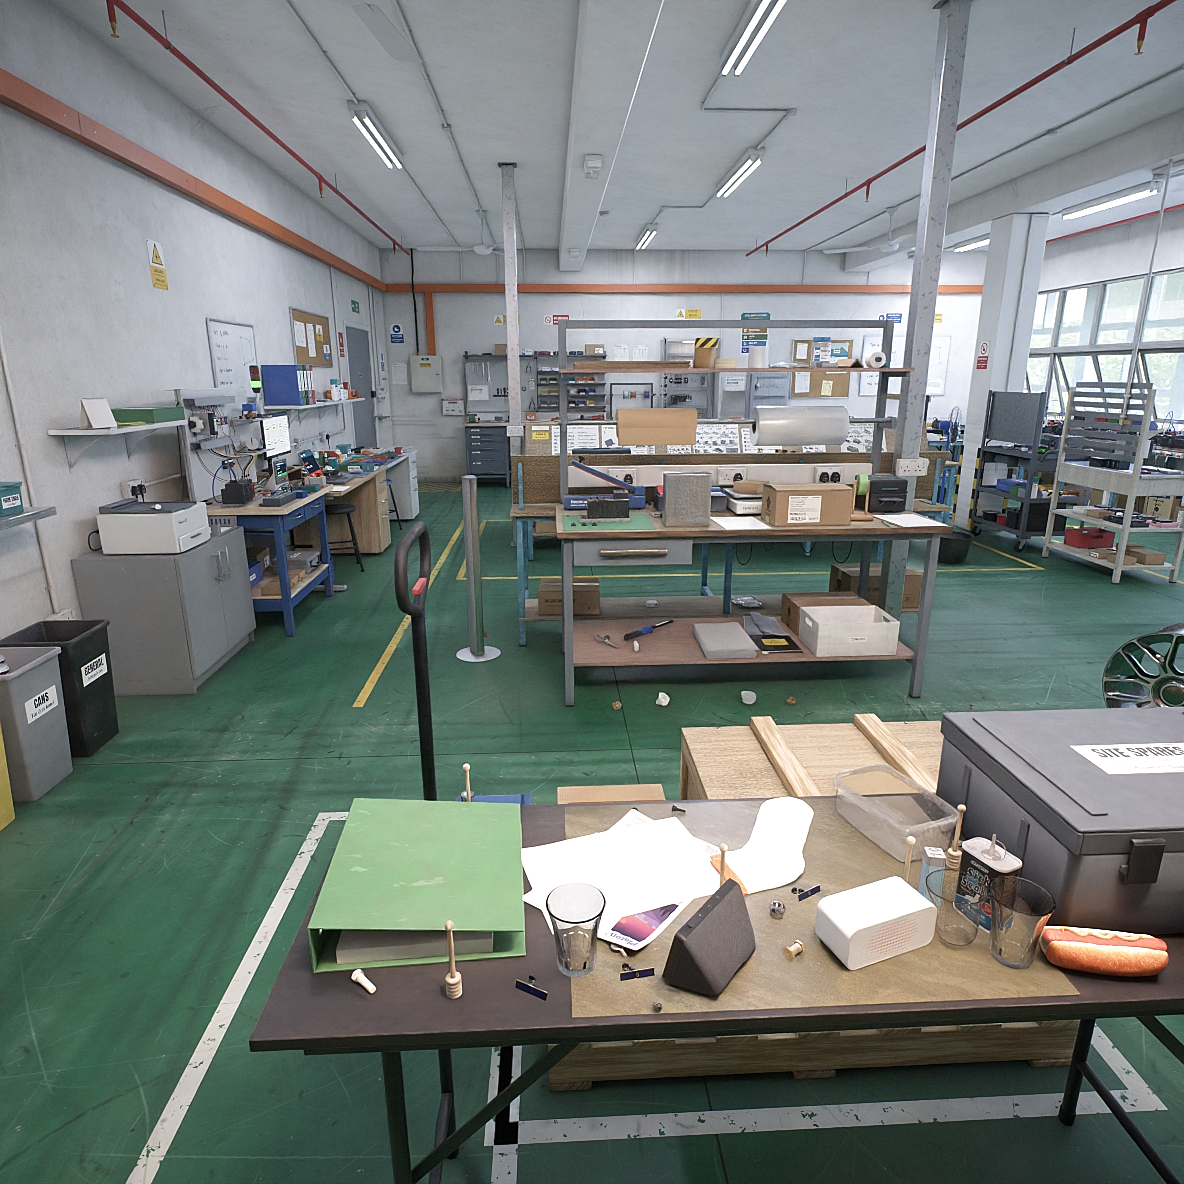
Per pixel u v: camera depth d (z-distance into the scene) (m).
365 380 9.369
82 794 2.866
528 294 10.506
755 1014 0.942
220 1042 1.797
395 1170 1.046
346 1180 1.488
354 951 1.019
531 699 3.690
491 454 10.430
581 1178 1.490
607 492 4.340
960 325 10.920
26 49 3.319
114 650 3.686
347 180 6.675
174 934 2.145
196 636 3.750
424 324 10.544
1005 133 5.439
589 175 5.168
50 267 3.454
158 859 2.479
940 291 10.706
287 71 4.280
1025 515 6.540
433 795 1.910
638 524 3.494
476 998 0.968
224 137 5.359
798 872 1.195
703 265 10.520
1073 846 1.021
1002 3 3.526
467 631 4.673
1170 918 1.056
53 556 3.440
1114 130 5.381
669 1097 1.656
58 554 3.475
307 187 6.918
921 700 3.661
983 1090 1.669
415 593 1.772
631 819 1.351
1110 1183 1.477
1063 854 1.041
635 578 5.872
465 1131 1.066
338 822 2.680
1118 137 5.504
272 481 4.966
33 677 2.787
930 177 3.659
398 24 3.713
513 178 6.191
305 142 5.584
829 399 11.113
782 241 9.835
